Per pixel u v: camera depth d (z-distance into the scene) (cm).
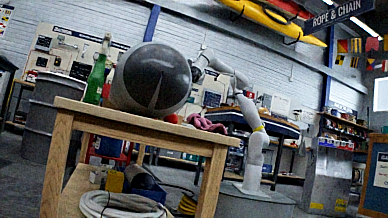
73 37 422.9
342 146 266.5
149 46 87.5
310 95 669.4
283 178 596.0
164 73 84.1
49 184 64.9
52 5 434.3
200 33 552.2
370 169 212.3
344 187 252.6
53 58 408.5
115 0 483.6
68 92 230.1
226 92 535.1
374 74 740.4
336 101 711.0
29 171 175.7
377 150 210.2
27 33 415.4
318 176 256.3
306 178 281.7
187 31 541.0
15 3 405.1
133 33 496.3
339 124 652.9
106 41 74.0
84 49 420.8
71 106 67.1
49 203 64.4
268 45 600.7
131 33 494.7
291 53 627.9
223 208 119.7
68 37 419.4
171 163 515.7
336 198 251.5
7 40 399.8
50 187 64.9
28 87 397.5
